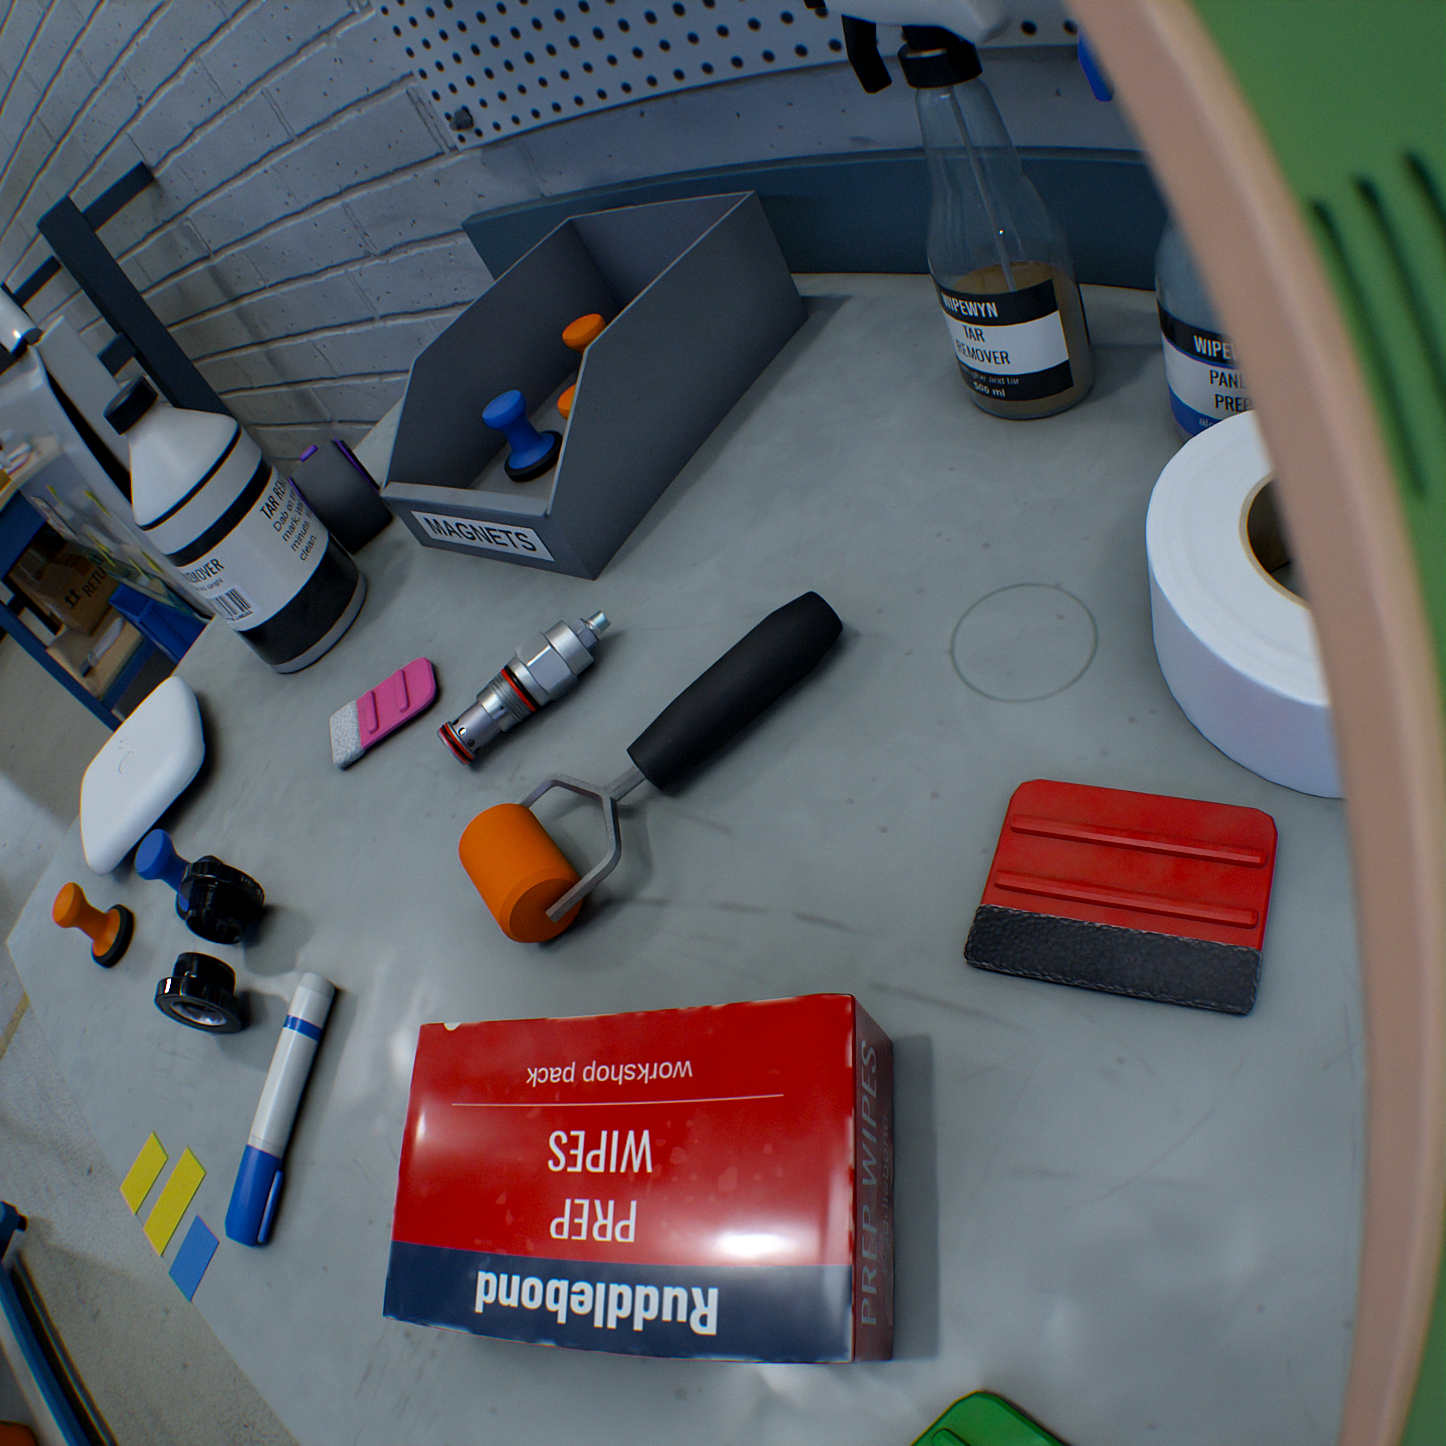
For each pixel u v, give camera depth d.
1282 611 0.286
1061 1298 0.245
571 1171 0.275
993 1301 0.253
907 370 0.522
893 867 0.353
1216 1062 0.268
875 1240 0.255
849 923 0.347
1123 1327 0.232
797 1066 0.271
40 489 1.311
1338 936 0.271
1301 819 0.299
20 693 3.327
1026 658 0.382
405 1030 0.391
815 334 0.580
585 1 0.495
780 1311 0.230
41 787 2.697
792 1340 0.224
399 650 0.549
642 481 0.520
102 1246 1.493
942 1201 0.278
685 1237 0.251
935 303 0.555
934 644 0.404
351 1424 0.288
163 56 0.707
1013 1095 0.289
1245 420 0.339
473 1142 0.292
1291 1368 0.202
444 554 0.590
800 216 0.589
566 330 0.595
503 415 0.559
